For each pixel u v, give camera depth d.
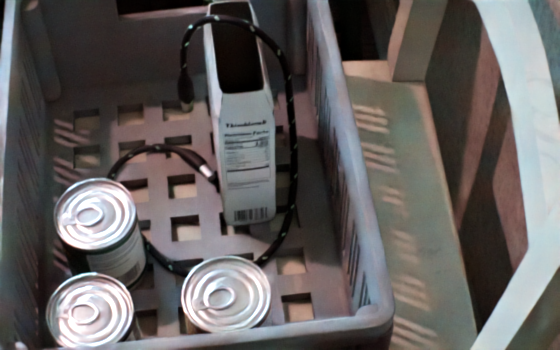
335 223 0.854
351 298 0.799
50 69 0.915
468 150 1.164
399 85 0.979
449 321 0.823
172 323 0.810
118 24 0.899
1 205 0.701
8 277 0.691
